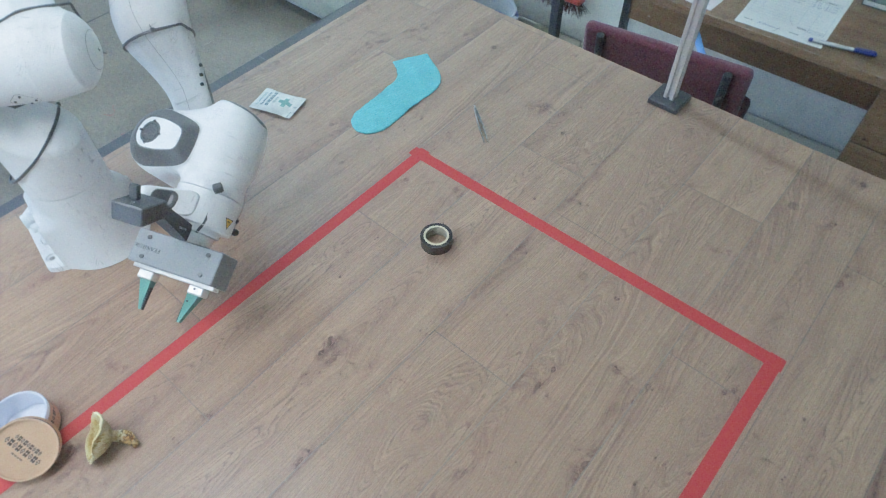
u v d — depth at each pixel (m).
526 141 1.173
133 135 0.880
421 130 1.197
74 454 0.822
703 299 0.951
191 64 1.008
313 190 1.105
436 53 1.348
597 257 1.003
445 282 0.979
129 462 0.814
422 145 1.172
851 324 0.920
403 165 1.140
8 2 0.763
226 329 0.934
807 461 0.799
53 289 0.984
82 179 0.909
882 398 0.849
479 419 0.840
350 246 1.026
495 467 0.800
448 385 0.871
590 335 0.916
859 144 1.631
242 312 0.951
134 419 0.850
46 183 0.882
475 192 1.095
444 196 1.091
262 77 1.307
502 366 0.888
